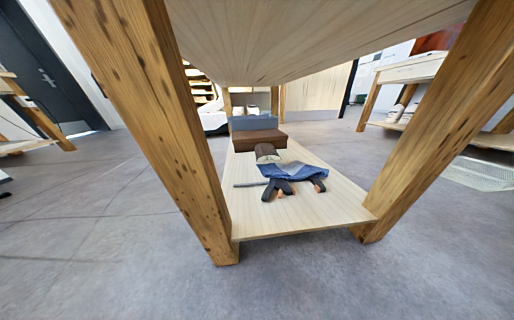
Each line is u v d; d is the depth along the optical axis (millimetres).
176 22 221
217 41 297
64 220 623
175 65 163
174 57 163
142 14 119
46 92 2091
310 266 421
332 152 1281
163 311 341
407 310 329
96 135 2353
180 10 193
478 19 196
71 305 357
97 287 390
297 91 2719
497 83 201
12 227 596
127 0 114
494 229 514
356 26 254
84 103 2418
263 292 368
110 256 469
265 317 326
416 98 1728
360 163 1053
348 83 2798
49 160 1327
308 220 404
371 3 192
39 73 2045
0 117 1504
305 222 398
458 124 235
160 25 140
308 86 2693
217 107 1985
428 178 311
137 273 419
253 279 396
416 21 244
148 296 368
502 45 182
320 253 455
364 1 188
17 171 1121
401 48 3446
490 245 461
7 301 368
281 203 473
